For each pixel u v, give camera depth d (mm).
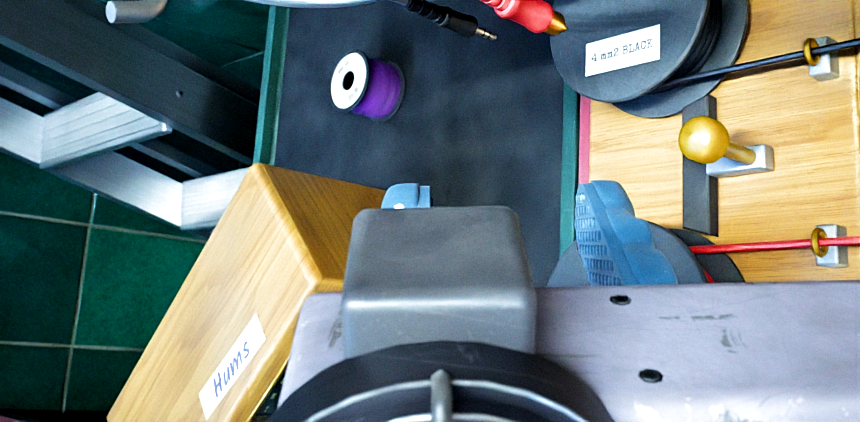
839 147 418
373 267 152
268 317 596
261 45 1203
